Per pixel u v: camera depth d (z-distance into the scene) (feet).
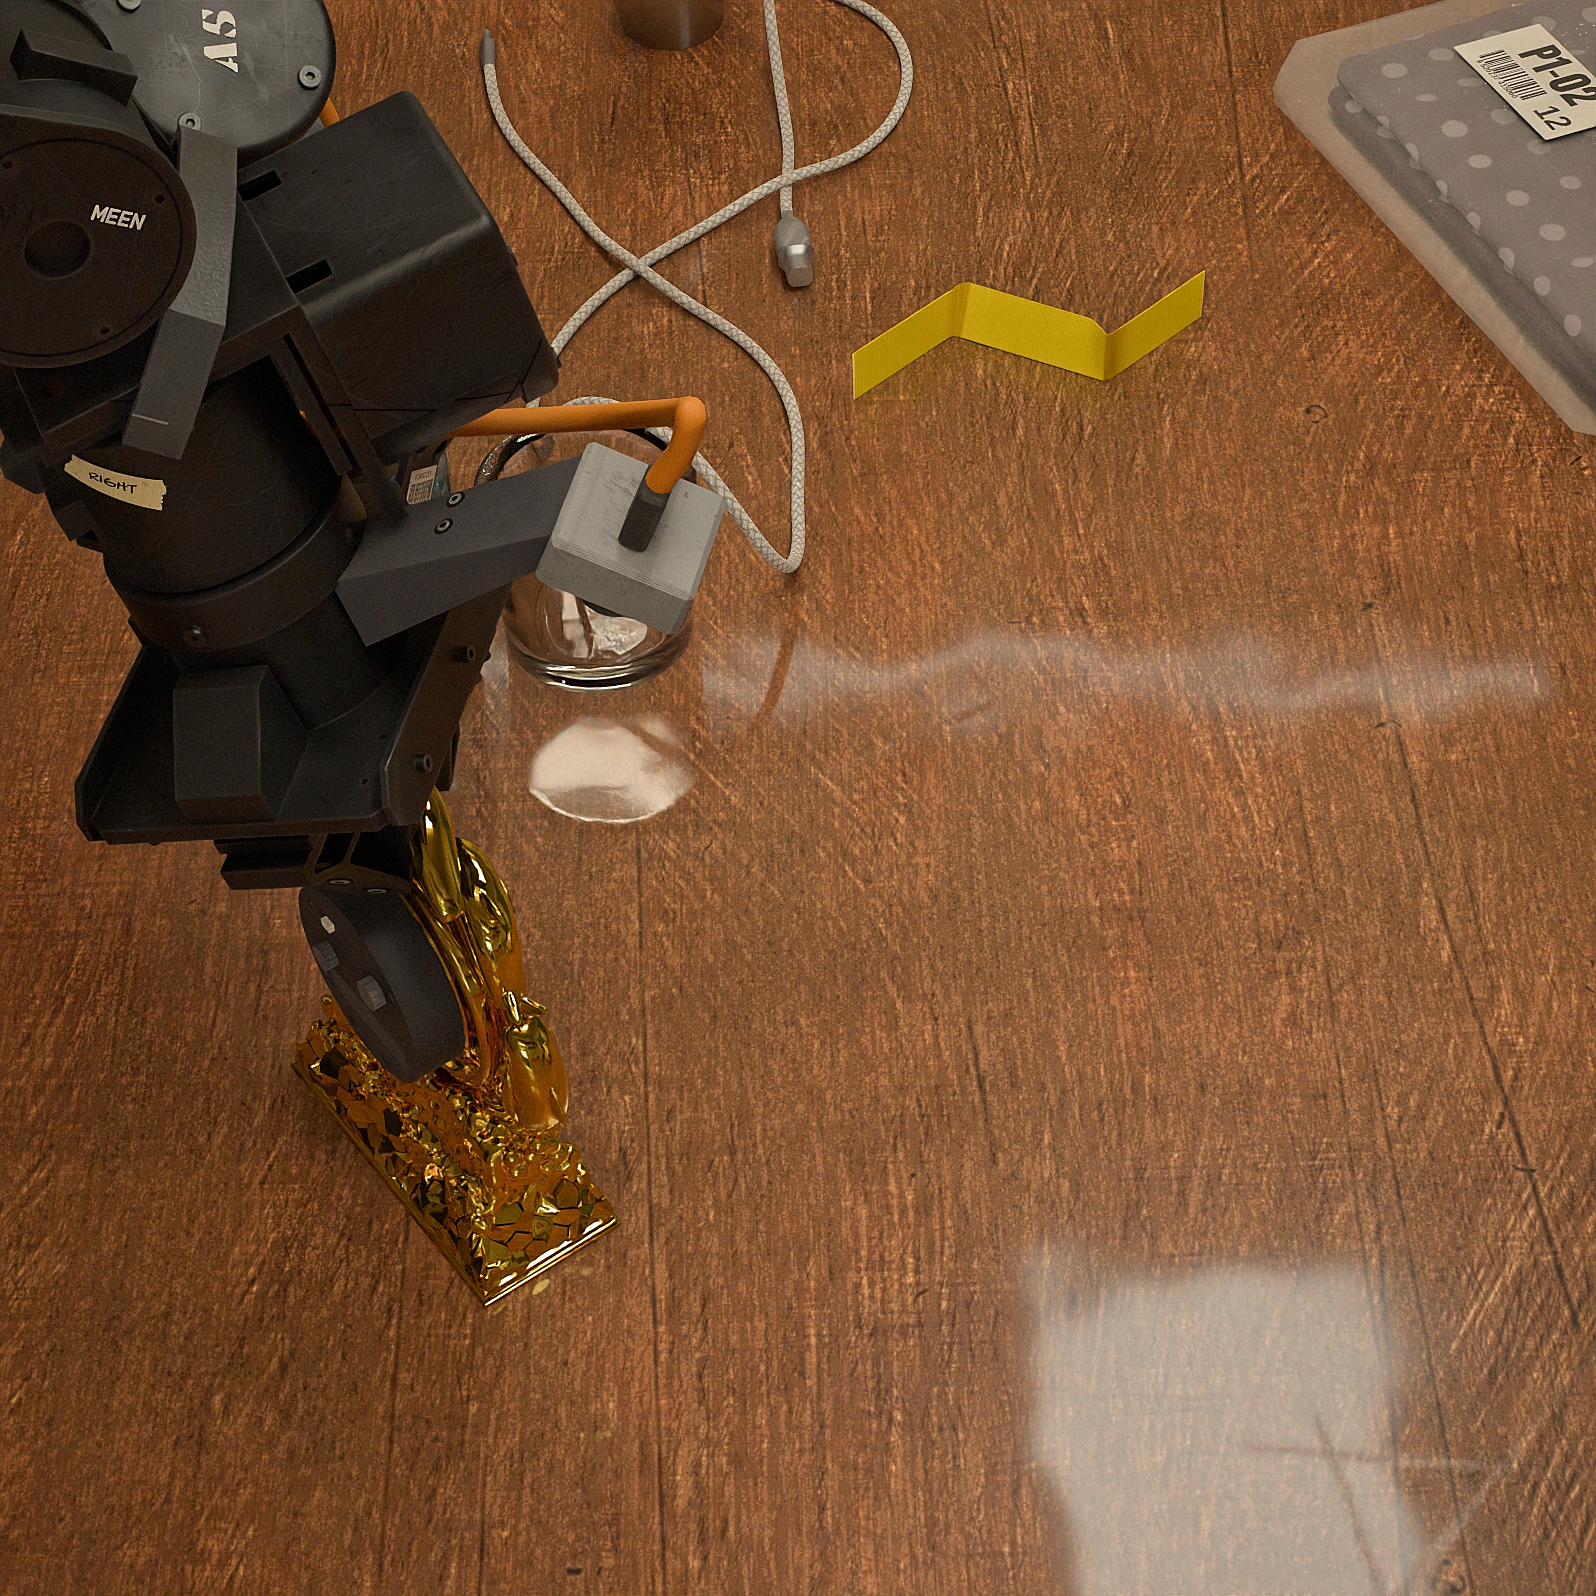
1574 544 3.560
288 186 2.339
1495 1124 3.002
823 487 3.663
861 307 3.894
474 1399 2.823
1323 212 4.001
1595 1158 2.971
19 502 3.686
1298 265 3.927
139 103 2.326
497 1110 2.810
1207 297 3.888
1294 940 3.167
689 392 3.790
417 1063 2.732
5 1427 2.817
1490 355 3.795
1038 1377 2.822
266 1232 2.956
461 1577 2.701
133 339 2.197
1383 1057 3.061
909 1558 2.701
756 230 4.009
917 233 3.995
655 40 4.278
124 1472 2.782
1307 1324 2.853
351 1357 2.857
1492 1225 2.922
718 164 4.110
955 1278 2.898
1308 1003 3.110
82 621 3.542
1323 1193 2.952
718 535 3.611
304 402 2.340
